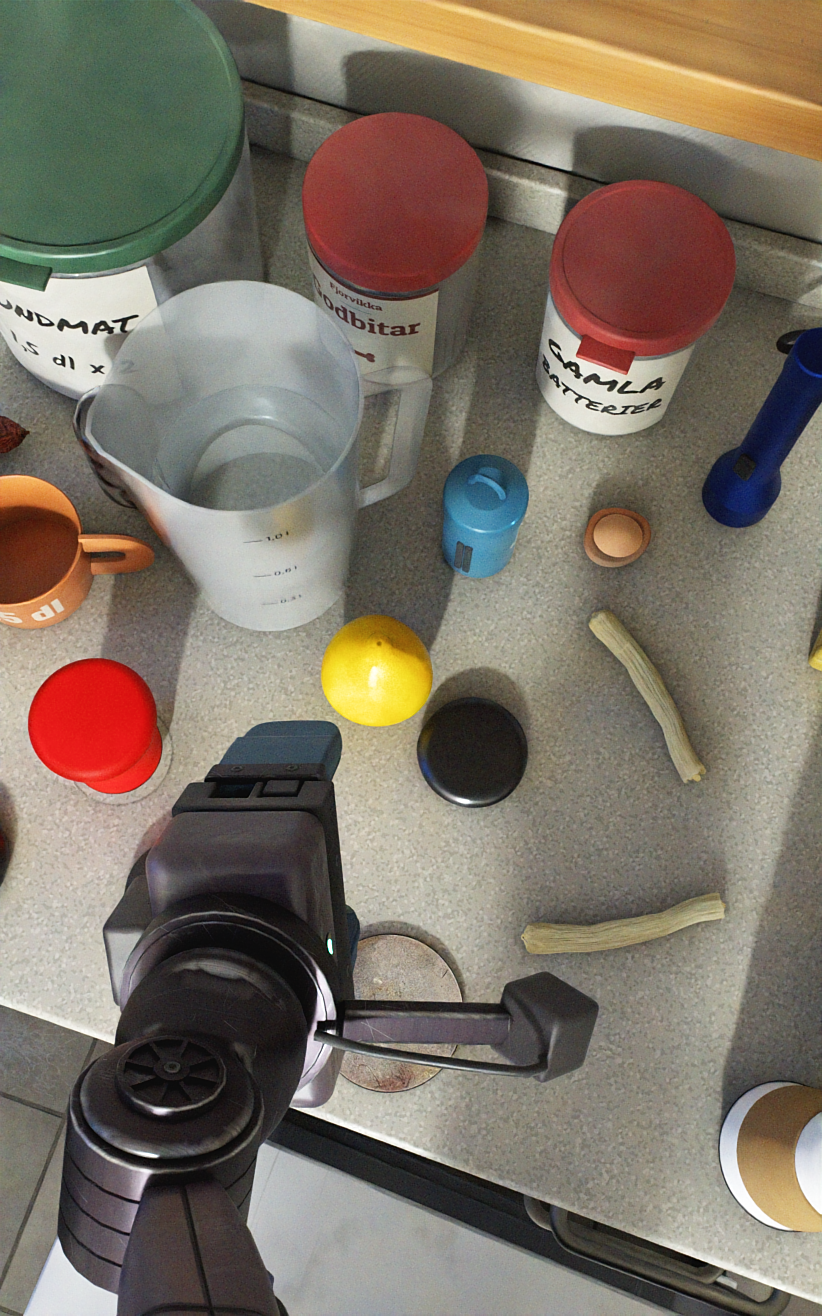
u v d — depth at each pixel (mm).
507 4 398
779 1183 579
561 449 764
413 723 717
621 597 738
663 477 759
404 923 687
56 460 763
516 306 791
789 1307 1459
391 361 744
